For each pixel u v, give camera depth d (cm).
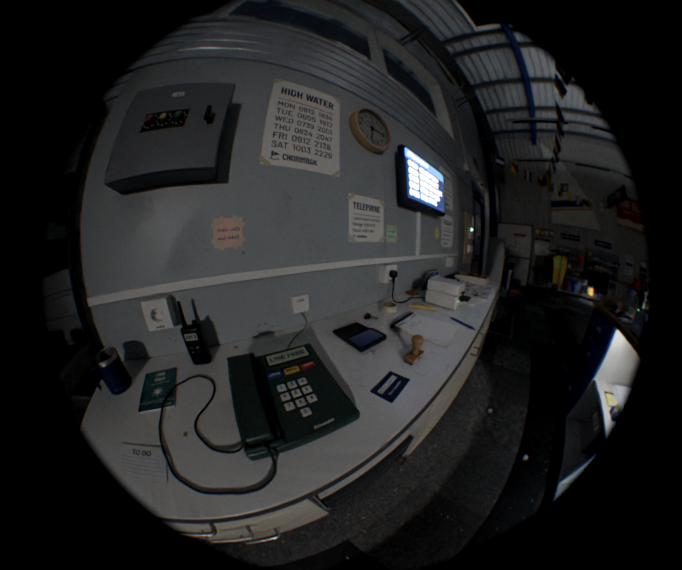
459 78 100.2
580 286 239.4
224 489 7.8
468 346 43.2
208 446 13.8
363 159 65.0
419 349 42.7
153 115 11.5
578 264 241.8
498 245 258.0
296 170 49.6
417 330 53.7
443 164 114.7
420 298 89.6
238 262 44.9
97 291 15.5
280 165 45.9
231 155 36.1
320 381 29.6
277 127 41.2
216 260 40.8
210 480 8.2
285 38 24.1
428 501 31.7
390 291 90.8
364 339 50.0
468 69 141.4
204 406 21.8
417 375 35.0
